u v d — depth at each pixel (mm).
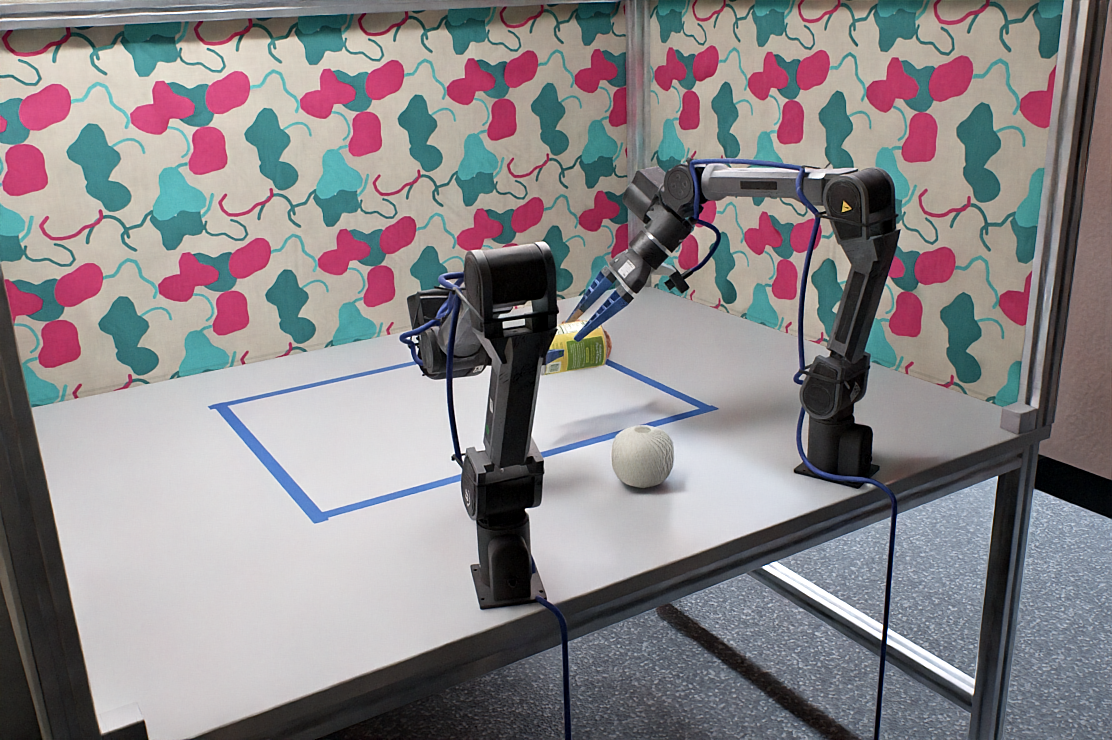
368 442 1753
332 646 1210
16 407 902
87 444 1786
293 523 1494
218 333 2102
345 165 2145
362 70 2111
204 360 2101
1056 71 1556
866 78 1903
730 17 2164
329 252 2176
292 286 2155
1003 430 1710
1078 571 2729
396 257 2257
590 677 2383
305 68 2052
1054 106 1570
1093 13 1505
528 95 2317
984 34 1687
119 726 1033
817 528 1507
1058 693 2274
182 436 1804
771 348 2126
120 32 1868
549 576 1337
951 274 1835
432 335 1362
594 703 2297
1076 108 1543
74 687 994
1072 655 2398
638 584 1339
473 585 1323
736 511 1482
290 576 1359
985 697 1910
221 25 1952
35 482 926
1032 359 1695
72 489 1623
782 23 2047
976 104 1725
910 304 1924
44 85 1829
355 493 1577
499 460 1225
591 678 2379
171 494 1595
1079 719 2194
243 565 1389
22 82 1810
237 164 2033
